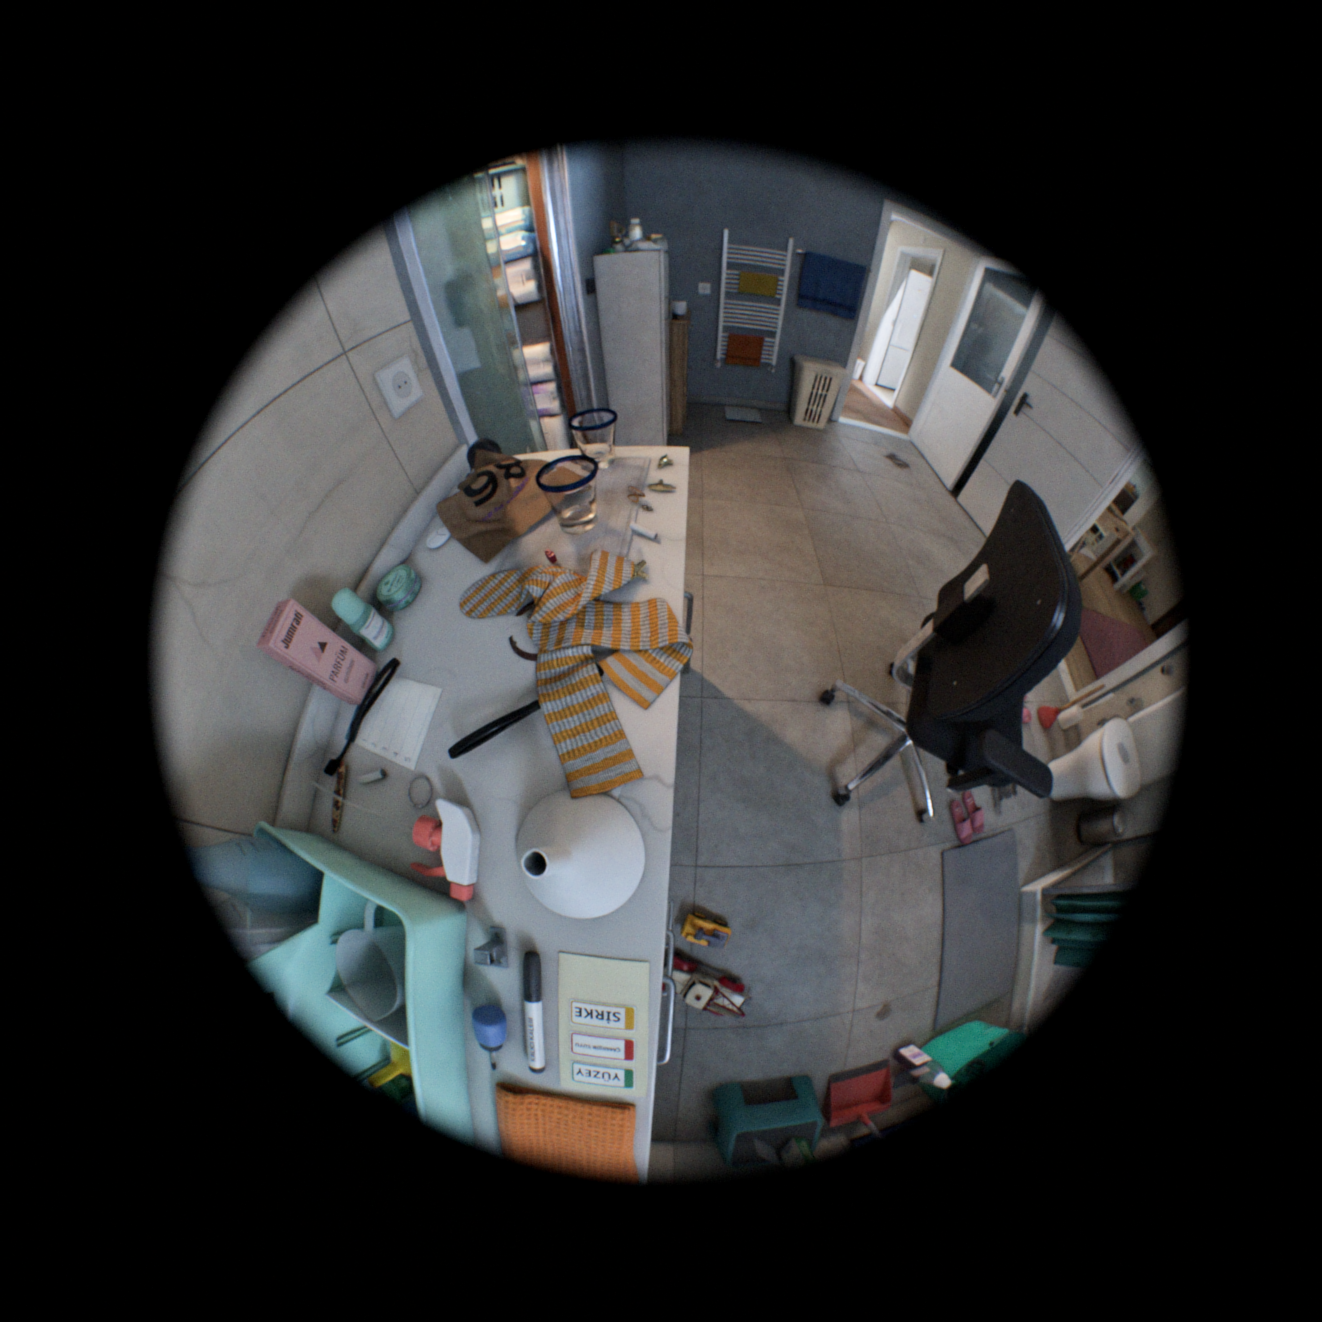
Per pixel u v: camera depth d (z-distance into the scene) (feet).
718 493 6.079
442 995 0.554
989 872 2.808
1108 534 5.547
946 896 2.763
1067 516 3.540
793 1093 1.749
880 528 5.755
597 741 1.073
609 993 0.703
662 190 3.012
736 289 5.290
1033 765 1.439
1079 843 2.638
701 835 3.403
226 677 0.564
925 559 5.403
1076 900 1.623
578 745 1.066
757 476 6.408
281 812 0.727
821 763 3.739
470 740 0.977
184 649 0.380
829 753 3.792
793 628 4.625
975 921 2.524
